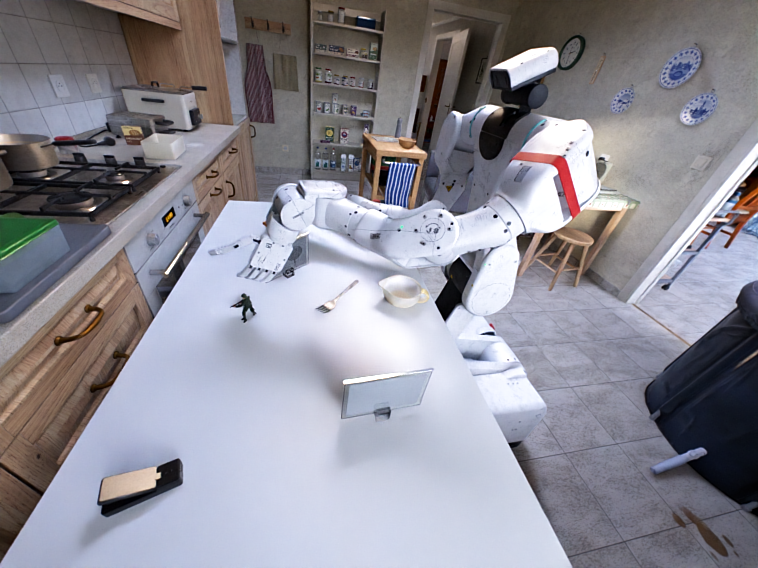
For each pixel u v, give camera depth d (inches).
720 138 72.09
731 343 49.19
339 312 32.89
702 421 50.77
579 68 109.14
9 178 31.61
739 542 43.47
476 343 50.92
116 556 15.33
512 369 45.78
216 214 64.39
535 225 20.33
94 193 35.90
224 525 16.84
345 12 129.71
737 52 69.10
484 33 167.07
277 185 146.62
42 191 34.70
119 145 54.27
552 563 17.16
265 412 22.54
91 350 26.99
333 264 40.89
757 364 44.81
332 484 19.14
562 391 62.45
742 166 69.29
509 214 19.98
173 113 66.66
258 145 155.01
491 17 141.07
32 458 21.15
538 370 66.51
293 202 24.17
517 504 19.44
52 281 22.36
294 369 26.03
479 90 162.79
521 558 17.18
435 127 222.33
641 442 54.88
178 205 45.24
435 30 230.32
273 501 18.03
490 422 24.05
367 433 22.13
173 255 43.40
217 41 71.68
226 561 15.65
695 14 76.49
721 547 42.66
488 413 24.71
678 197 80.37
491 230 20.33
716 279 116.81
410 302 33.23
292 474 19.34
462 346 50.65
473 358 53.54
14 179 34.54
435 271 96.64
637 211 90.40
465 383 26.95
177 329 28.19
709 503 47.45
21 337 19.43
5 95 41.21
